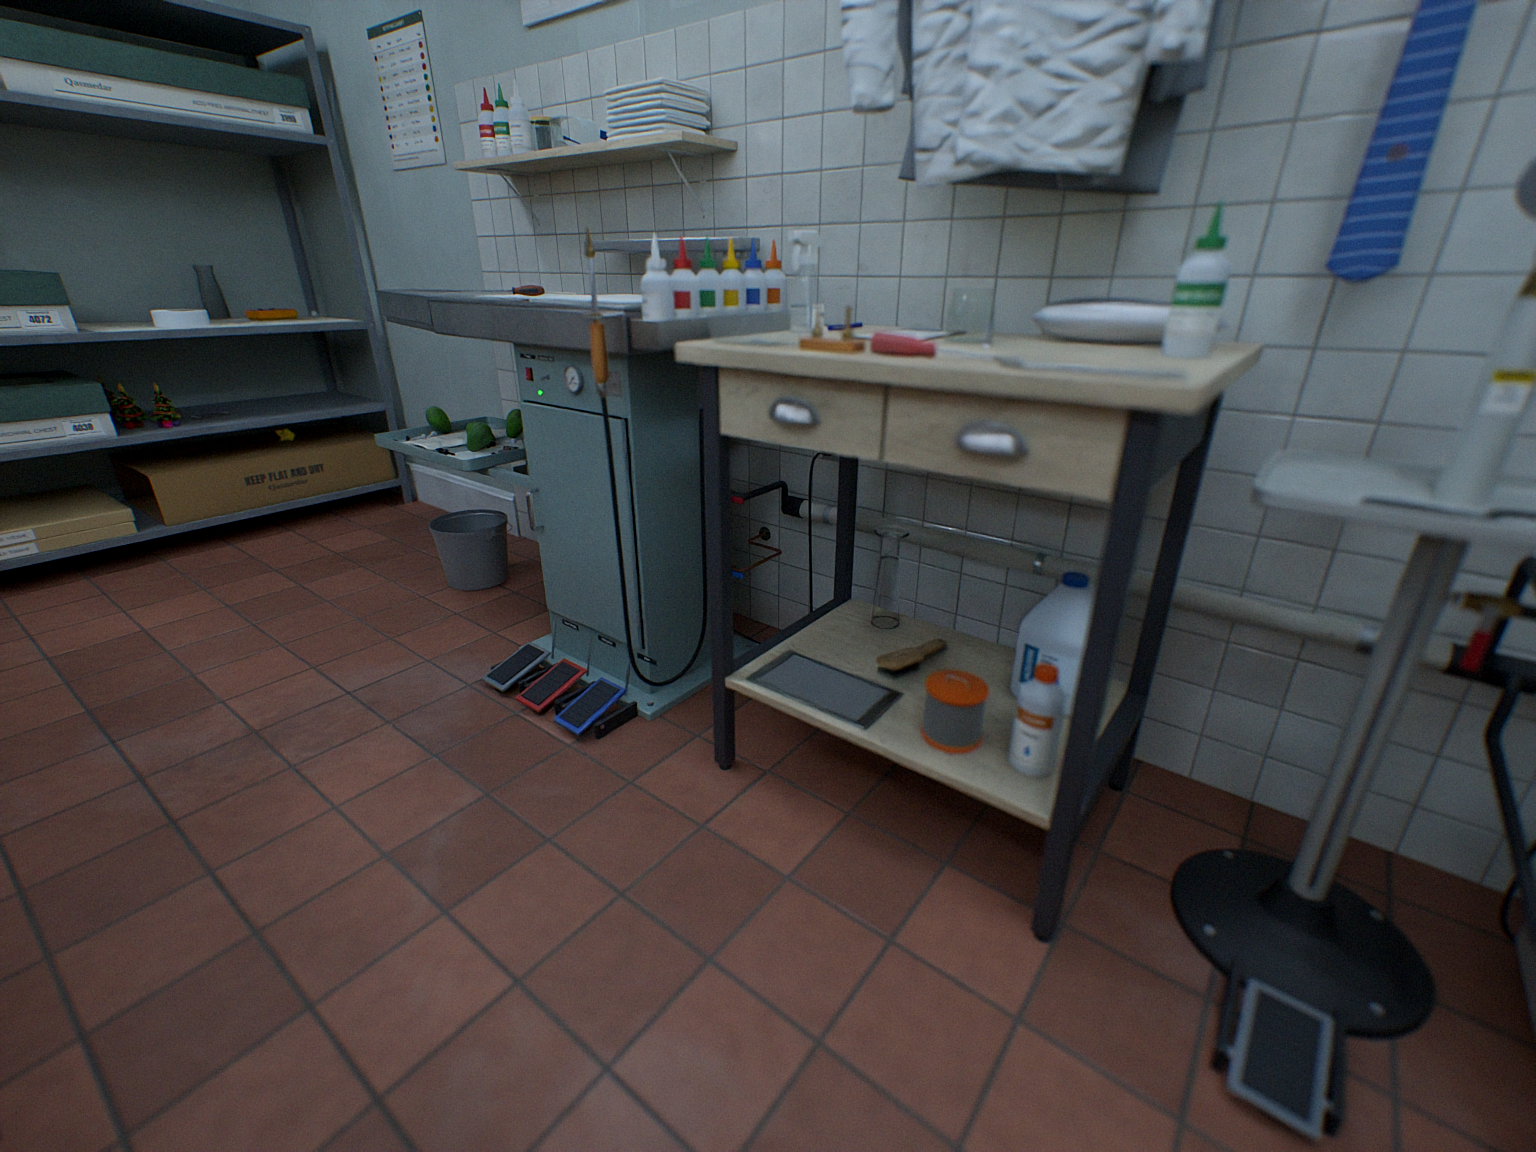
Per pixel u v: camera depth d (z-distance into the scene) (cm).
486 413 283.1
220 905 125.4
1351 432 121.3
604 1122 93.5
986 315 151.7
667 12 177.9
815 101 160.7
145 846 138.2
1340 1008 106.0
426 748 165.1
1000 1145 91.3
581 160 194.5
